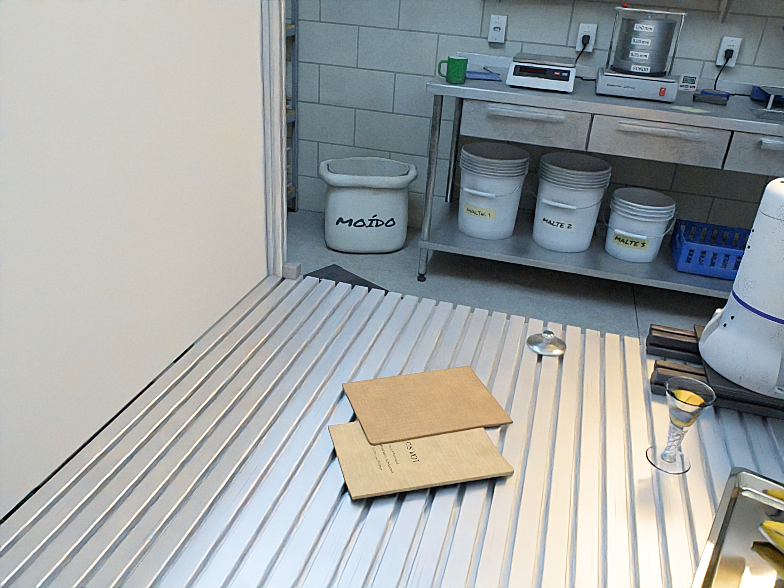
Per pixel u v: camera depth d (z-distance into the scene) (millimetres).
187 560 692
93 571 681
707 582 701
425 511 792
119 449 834
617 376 1062
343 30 3241
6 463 715
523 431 921
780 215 898
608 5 2898
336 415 924
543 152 3242
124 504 754
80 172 744
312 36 3293
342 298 1248
